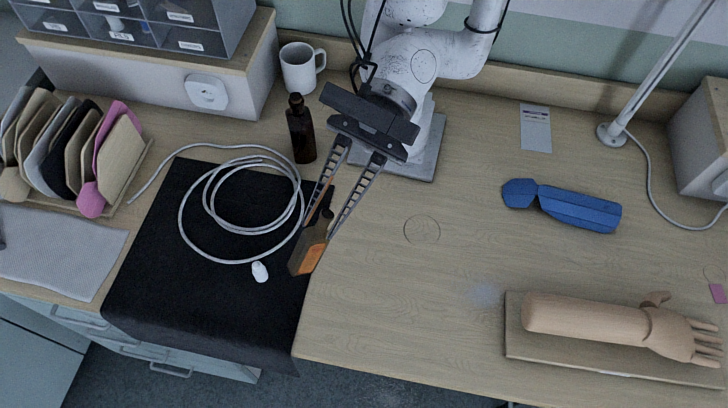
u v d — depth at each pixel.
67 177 0.863
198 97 0.976
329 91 0.544
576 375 0.774
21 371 1.232
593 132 1.050
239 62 0.915
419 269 0.868
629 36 0.917
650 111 1.044
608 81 1.010
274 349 0.783
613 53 0.958
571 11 0.898
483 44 0.741
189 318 0.803
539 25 0.938
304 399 1.538
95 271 0.848
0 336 1.142
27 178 0.889
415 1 0.569
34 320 1.252
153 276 0.843
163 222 0.902
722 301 0.844
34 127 0.884
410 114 0.596
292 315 0.813
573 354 0.776
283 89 1.096
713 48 0.900
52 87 1.173
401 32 0.658
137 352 1.391
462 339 0.802
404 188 0.960
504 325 0.816
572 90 1.039
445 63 0.770
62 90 1.081
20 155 0.863
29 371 1.263
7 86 1.058
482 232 0.911
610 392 0.760
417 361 0.781
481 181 0.973
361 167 0.985
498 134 1.040
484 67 1.034
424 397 1.550
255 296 0.829
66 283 0.835
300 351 0.785
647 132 1.054
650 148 1.030
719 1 0.818
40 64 1.013
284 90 1.094
